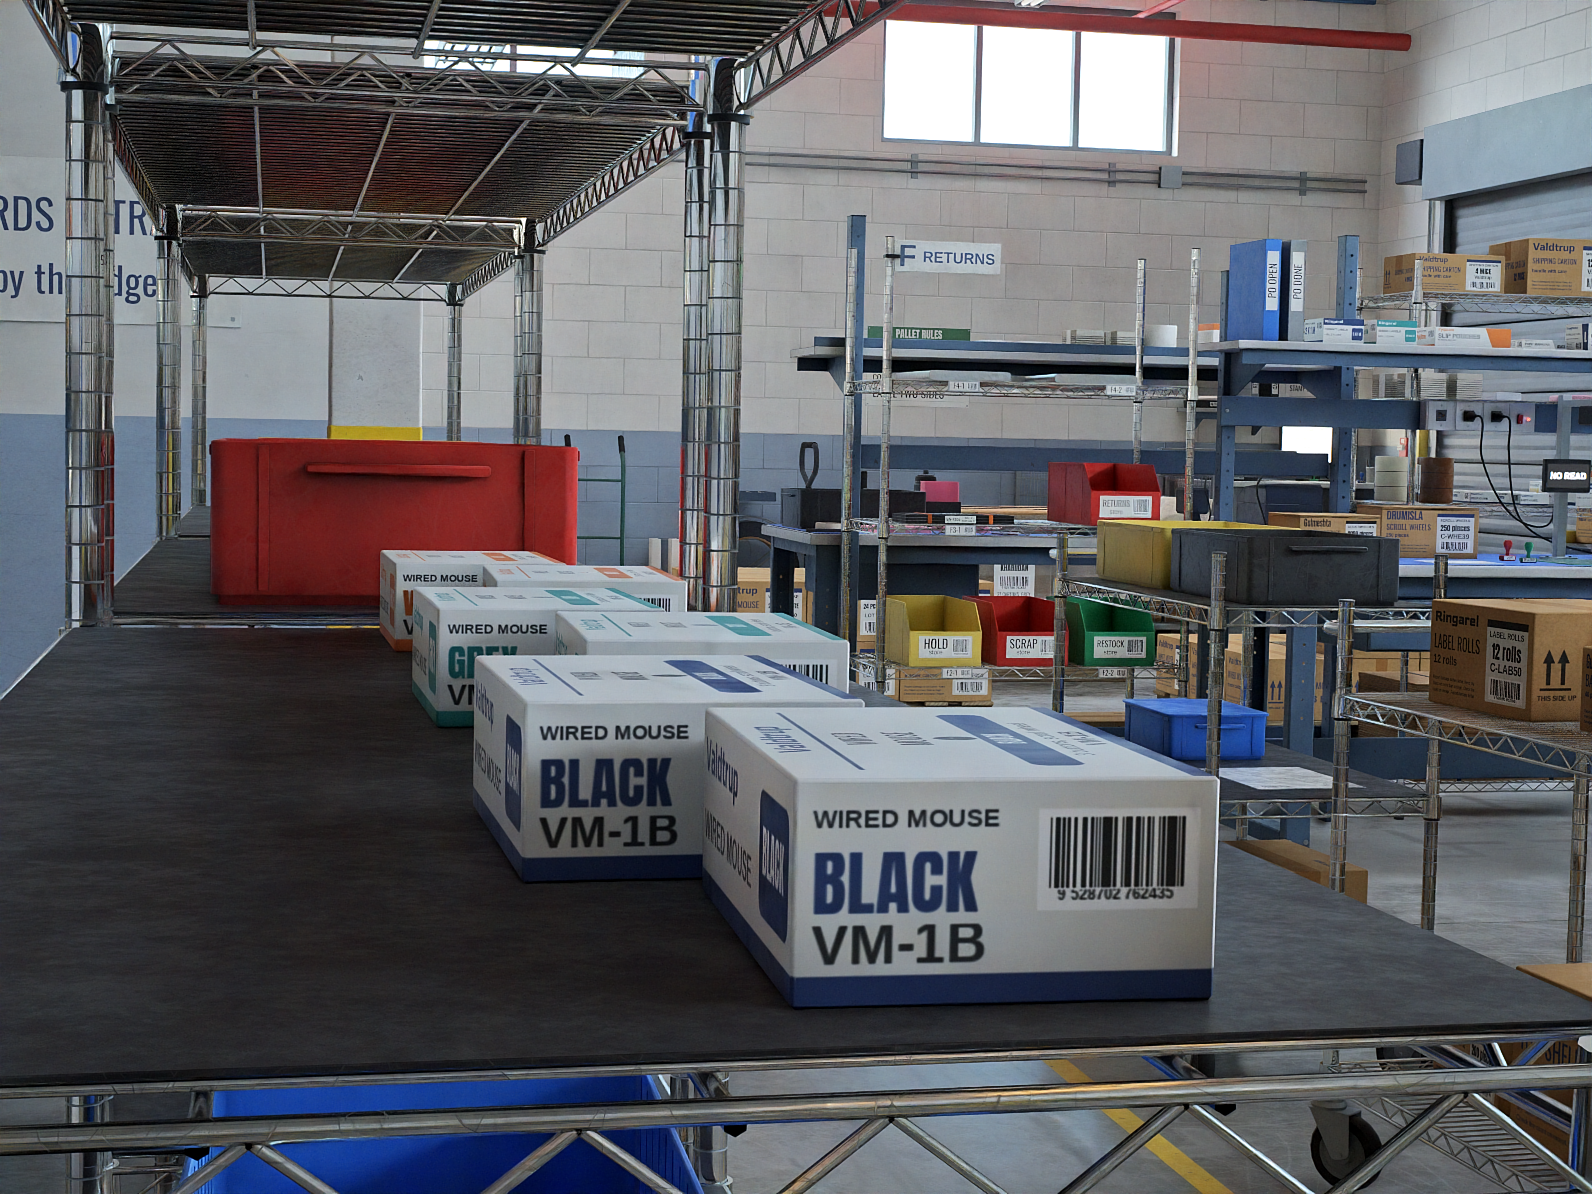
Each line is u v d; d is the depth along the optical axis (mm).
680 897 706
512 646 1102
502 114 1755
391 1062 515
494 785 797
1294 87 14362
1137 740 5071
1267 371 7975
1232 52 14263
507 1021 553
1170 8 14162
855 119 13803
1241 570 4418
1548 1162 541
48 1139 469
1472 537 7118
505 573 1373
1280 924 684
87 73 1587
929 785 571
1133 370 7875
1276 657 9645
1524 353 7178
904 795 570
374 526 1854
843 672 959
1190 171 14258
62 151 7379
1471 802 8214
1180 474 7626
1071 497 6982
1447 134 13272
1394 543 4443
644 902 697
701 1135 1734
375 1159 1573
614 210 13542
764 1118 500
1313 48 14371
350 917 667
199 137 2183
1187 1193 3846
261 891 702
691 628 1004
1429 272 7814
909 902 572
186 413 7511
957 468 7436
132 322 7446
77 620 1615
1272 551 4391
